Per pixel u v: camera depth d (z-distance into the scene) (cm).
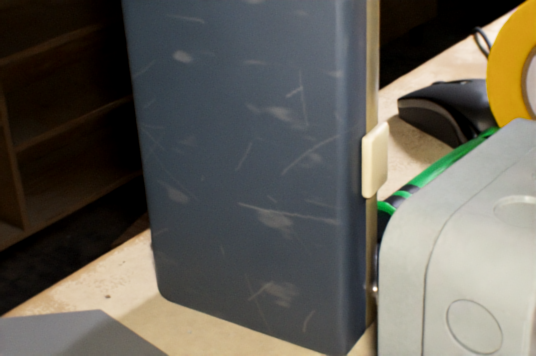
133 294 49.2
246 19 37.5
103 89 238.4
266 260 42.9
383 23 322.5
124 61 256.3
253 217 42.2
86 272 51.4
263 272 43.4
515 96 57.4
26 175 244.8
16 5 234.9
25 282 221.0
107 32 261.6
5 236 216.8
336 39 35.7
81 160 251.1
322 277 41.5
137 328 46.5
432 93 64.2
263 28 37.3
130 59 42.1
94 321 46.8
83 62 257.3
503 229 30.2
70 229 242.4
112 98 232.6
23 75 242.5
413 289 31.8
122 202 254.1
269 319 44.6
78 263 227.3
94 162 249.6
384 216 49.9
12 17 227.4
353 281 41.7
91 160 250.9
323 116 37.6
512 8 388.4
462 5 395.6
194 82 40.6
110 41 263.4
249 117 39.7
